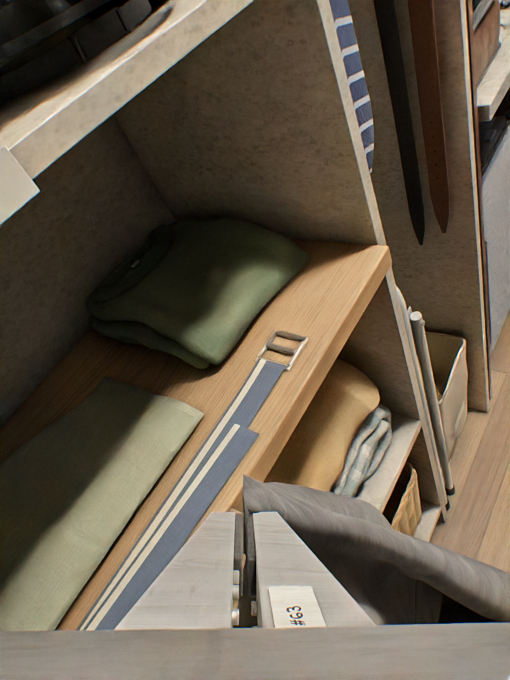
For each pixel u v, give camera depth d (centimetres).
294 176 57.7
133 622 7.2
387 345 74.2
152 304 59.6
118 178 71.7
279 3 42.5
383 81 78.5
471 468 125.8
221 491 43.7
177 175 69.9
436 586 22.2
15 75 32.2
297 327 54.3
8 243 61.1
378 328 72.1
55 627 39.9
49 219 64.7
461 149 80.2
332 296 55.5
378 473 82.7
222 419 49.2
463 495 122.1
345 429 71.5
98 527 43.5
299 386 48.5
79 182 67.0
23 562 43.3
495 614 24.8
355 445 77.9
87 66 31.6
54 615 40.0
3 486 53.7
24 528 48.3
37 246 64.2
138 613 7.5
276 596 8.0
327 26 42.4
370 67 77.8
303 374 49.3
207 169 65.3
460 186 85.5
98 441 52.6
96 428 53.9
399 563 19.0
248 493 13.6
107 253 72.8
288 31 44.0
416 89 76.6
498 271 128.6
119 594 40.2
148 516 44.9
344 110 47.3
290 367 50.4
